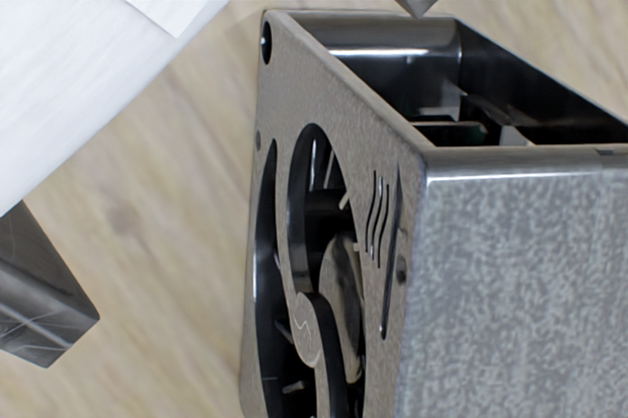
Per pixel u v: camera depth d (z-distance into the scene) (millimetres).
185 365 135
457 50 122
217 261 131
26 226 73
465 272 86
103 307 129
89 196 124
